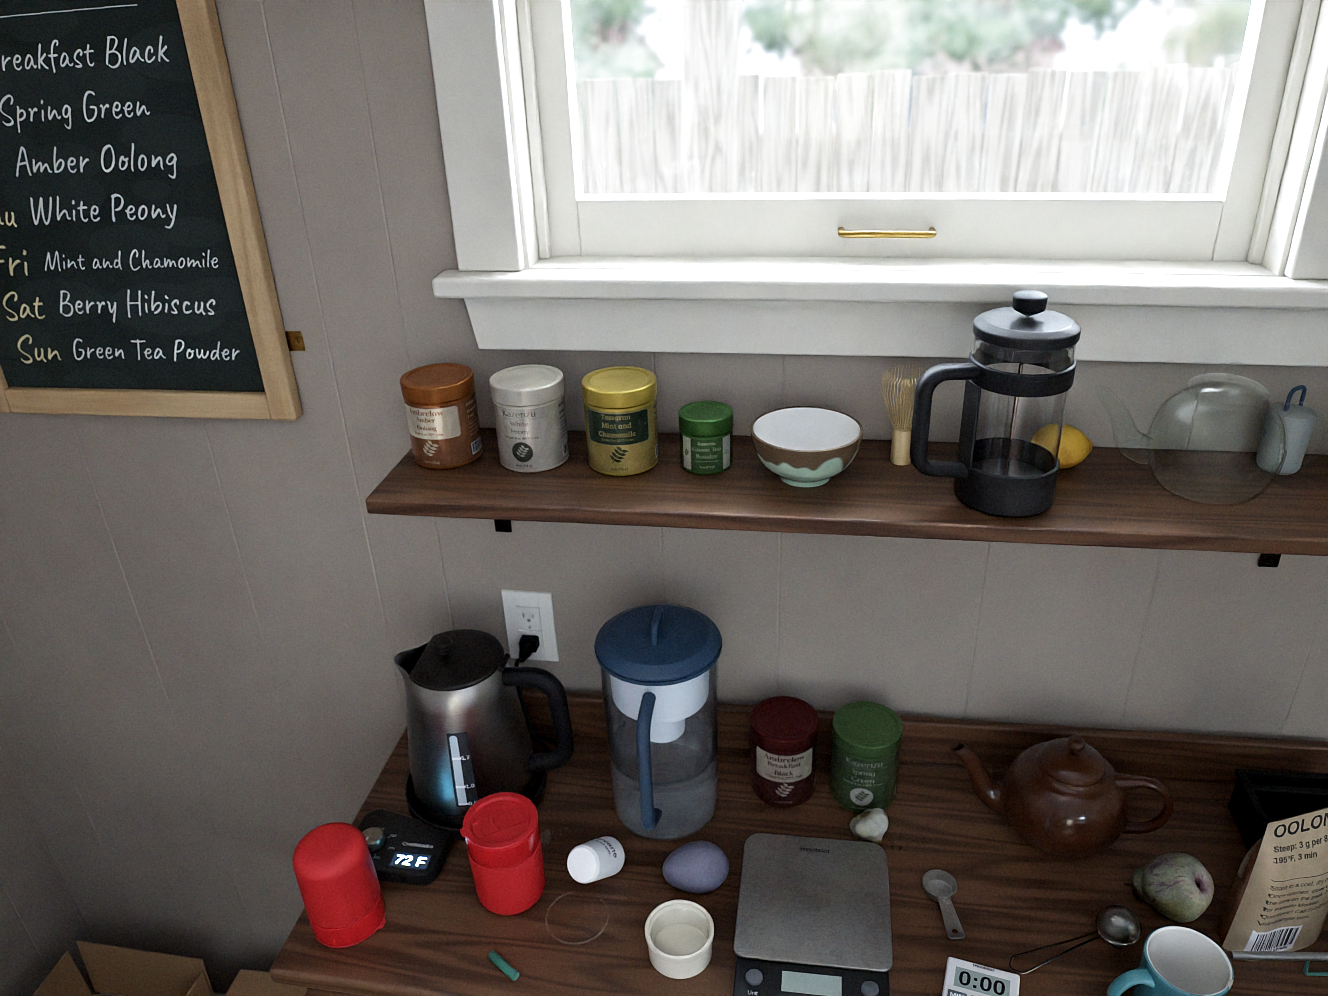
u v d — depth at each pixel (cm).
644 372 107.4
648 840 121.1
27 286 120.1
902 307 104.3
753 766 125.3
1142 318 100.9
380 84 103.3
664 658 109.8
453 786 118.9
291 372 120.3
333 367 120.3
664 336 110.0
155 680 151.1
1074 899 110.6
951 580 120.8
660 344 110.5
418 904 113.5
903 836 120.1
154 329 120.2
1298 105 94.4
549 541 127.3
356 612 138.1
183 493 133.0
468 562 130.9
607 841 114.9
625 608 130.5
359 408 122.4
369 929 109.2
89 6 102.6
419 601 135.4
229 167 107.6
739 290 103.2
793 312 106.4
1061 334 87.6
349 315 116.5
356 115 105.2
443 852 117.9
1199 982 96.4
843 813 123.9
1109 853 116.2
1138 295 97.0
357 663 142.6
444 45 98.8
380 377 119.8
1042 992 100.4
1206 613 117.5
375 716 147.1
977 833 120.0
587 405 105.1
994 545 117.7
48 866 176.3
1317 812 96.3
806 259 109.3
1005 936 106.7
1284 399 104.0
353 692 145.5
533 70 104.6
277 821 162.4
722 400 114.3
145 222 113.6
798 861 113.6
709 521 99.1
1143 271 100.8
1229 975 91.0
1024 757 117.5
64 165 111.7
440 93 101.1
